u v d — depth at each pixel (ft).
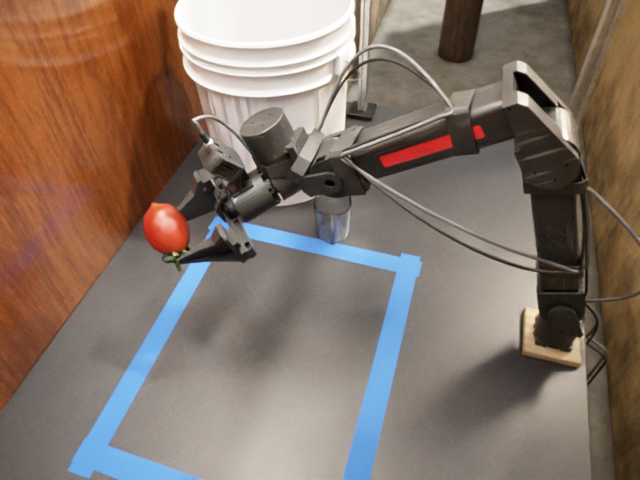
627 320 5.301
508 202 3.310
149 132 3.196
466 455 2.224
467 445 2.254
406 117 1.934
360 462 2.217
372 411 2.375
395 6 12.214
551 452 2.220
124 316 2.775
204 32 3.134
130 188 3.115
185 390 2.470
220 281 2.926
